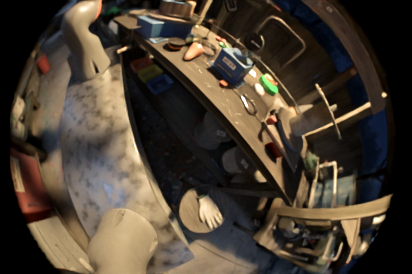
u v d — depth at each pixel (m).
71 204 0.488
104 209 0.268
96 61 0.318
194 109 1.082
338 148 1.742
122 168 0.347
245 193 0.754
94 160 0.305
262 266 0.958
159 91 0.960
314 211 0.482
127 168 0.355
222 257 0.886
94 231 0.211
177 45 0.395
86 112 0.327
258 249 1.050
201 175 1.118
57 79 0.580
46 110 0.470
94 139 0.324
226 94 0.442
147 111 1.098
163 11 0.316
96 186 0.282
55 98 0.572
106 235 0.148
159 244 0.302
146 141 1.011
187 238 0.857
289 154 0.478
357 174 1.248
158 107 0.948
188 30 0.486
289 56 1.651
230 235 1.009
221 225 1.018
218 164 1.002
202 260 0.804
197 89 0.406
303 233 0.549
